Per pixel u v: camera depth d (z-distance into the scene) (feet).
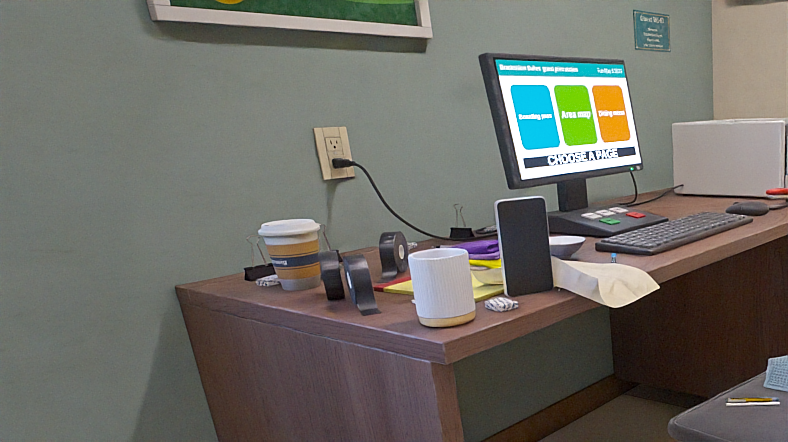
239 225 4.372
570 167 5.307
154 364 4.104
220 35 4.124
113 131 3.773
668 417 7.388
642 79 7.480
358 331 3.225
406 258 4.314
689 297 6.994
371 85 4.952
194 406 4.319
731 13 8.257
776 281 6.423
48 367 3.699
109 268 3.852
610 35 6.951
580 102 5.397
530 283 3.601
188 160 4.087
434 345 2.950
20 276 3.550
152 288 4.036
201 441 4.383
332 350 3.395
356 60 4.833
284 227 3.753
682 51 8.007
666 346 7.337
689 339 7.150
